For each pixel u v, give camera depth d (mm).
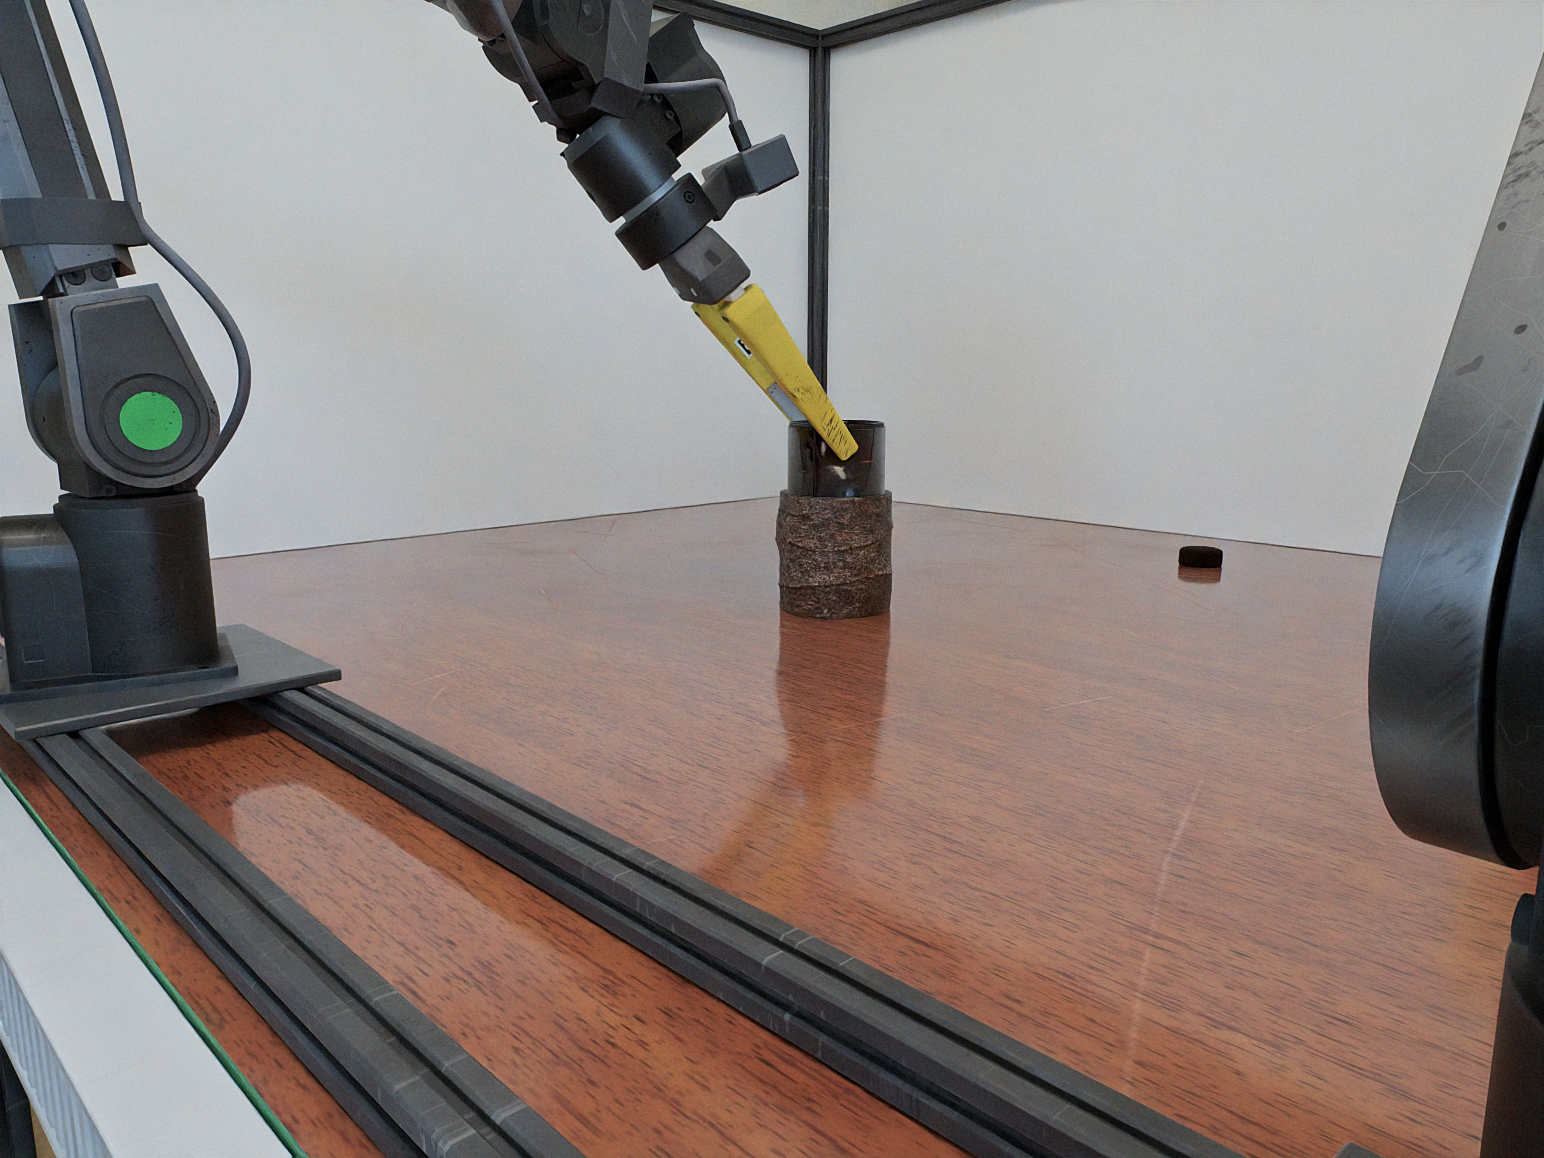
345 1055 265
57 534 525
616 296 1288
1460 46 942
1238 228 1093
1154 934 356
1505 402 111
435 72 1109
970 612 811
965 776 491
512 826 393
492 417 1203
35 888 394
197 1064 295
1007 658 686
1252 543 1117
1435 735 114
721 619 789
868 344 1451
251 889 343
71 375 492
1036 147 1240
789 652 700
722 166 733
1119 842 424
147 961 347
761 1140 262
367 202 1082
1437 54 955
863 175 1421
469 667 666
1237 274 1099
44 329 543
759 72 1385
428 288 1135
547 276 1224
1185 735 545
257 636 630
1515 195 119
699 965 323
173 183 967
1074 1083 250
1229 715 575
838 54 1425
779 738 540
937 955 343
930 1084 267
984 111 1282
